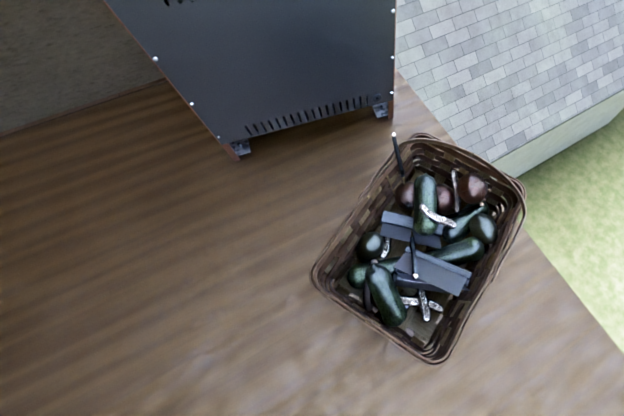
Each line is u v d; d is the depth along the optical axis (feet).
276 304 2.364
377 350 2.262
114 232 2.539
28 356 2.138
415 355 1.874
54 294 2.316
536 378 2.235
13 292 2.308
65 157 2.810
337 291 2.340
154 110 3.083
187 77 2.024
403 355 2.257
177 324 2.271
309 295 2.404
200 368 2.159
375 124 3.145
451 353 1.887
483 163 2.437
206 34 1.844
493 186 2.589
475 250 2.310
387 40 2.345
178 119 3.051
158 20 1.695
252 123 2.554
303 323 2.316
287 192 2.772
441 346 2.077
